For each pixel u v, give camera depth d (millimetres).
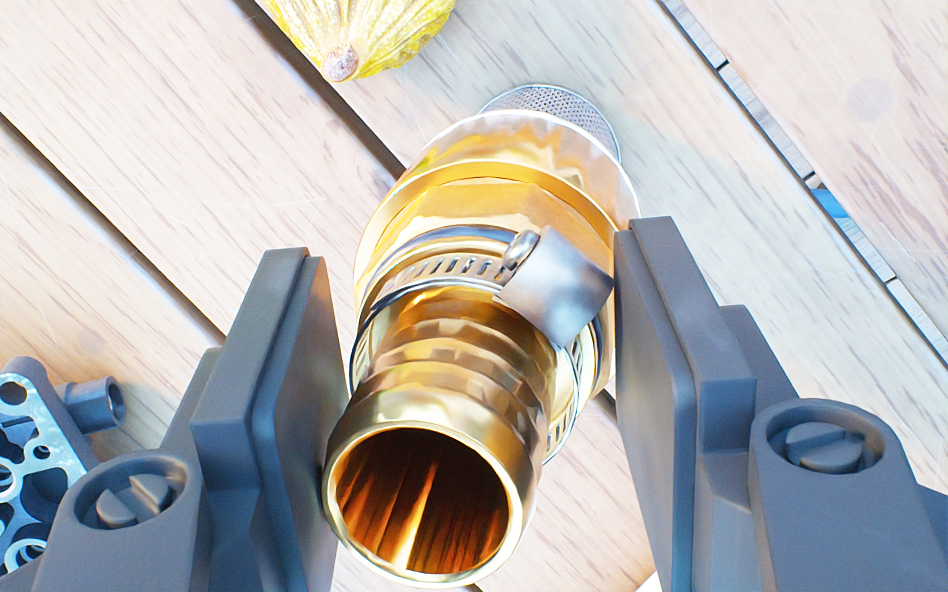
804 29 190
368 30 187
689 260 103
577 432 241
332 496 102
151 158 230
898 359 217
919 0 184
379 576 275
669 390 86
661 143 206
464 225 128
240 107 220
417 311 119
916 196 200
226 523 82
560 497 251
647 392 99
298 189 226
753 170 204
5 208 244
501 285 115
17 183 240
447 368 103
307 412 100
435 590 273
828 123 197
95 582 69
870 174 200
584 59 201
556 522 255
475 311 117
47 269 250
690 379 85
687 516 90
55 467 261
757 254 212
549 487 250
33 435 241
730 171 205
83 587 69
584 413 238
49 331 259
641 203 212
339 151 220
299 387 97
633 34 197
